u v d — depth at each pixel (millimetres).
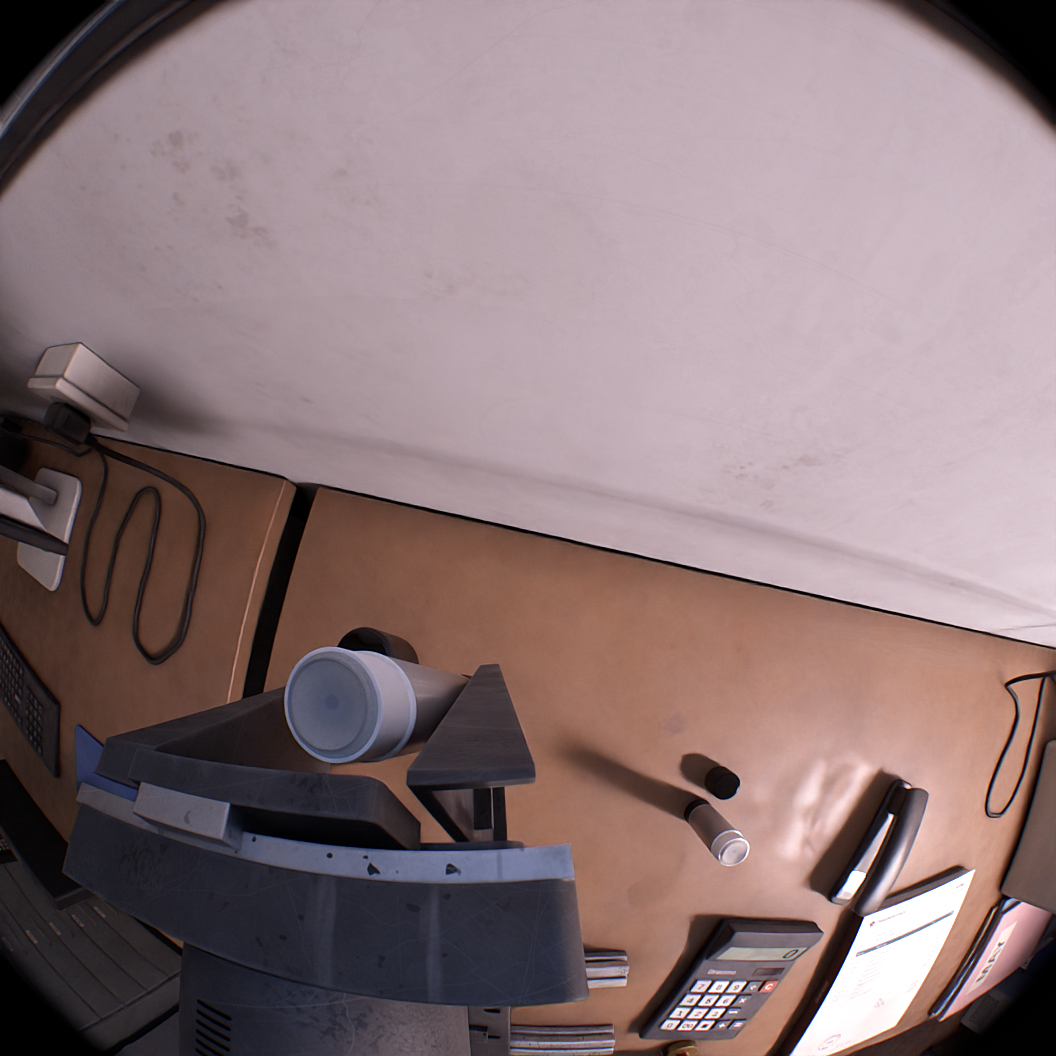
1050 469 92
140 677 384
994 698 321
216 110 57
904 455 137
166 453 451
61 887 226
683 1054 228
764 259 86
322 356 183
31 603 416
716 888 311
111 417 234
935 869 274
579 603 386
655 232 90
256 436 324
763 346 116
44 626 405
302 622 393
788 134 52
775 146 56
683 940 297
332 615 393
